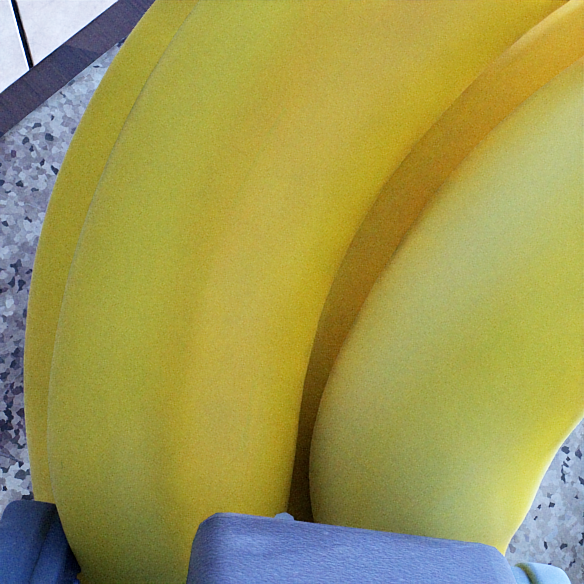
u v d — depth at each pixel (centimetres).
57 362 17.3
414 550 12.7
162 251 16.6
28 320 21.1
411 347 17.6
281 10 16.9
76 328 17.1
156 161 16.9
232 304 16.8
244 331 16.9
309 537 12.6
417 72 17.4
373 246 21.2
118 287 16.8
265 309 17.1
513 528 18.7
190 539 16.8
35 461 20.9
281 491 17.9
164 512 16.7
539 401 17.7
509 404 17.4
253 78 16.7
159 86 17.3
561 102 18.2
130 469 16.7
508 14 17.9
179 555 16.9
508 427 17.6
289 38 16.7
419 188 21.2
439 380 17.4
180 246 16.6
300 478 21.0
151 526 16.8
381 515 17.8
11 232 45.9
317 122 16.8
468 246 17.7
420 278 17.8
